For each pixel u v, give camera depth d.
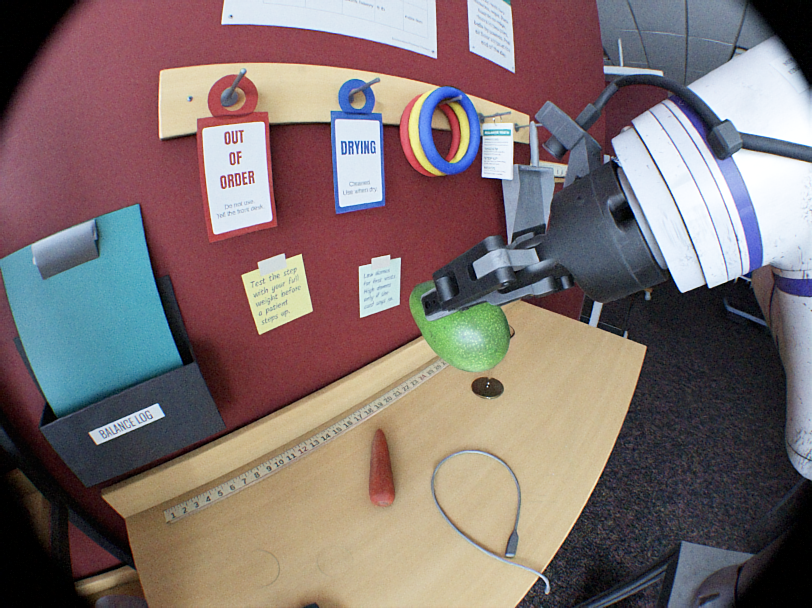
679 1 1.064
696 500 0.876
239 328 0.417
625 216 0.151
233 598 0.221
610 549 0.832
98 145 0.198
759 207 0.062
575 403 0.579
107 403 0.231
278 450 0.485
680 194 0.088
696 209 0.085
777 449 0.841
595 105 0.150
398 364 0.663
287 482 0.425
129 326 0.274
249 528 0.333
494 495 0.408
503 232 0.877
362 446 0.509
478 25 0.548
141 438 0.270
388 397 0.620
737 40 1.038
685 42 1.691
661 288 3.366
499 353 0.238
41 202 0.158
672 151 0.087
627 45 2.414
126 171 0.239
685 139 0.081
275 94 0.327
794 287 0.063
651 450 1.270
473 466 0.464
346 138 0.394
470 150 0.540
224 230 0.318
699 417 1.374
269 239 0.415
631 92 3.852
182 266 0.331
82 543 0.198
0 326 0.128
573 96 1.042
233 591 0.231
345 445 0.509
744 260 0.080
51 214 0.174
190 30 0.218
